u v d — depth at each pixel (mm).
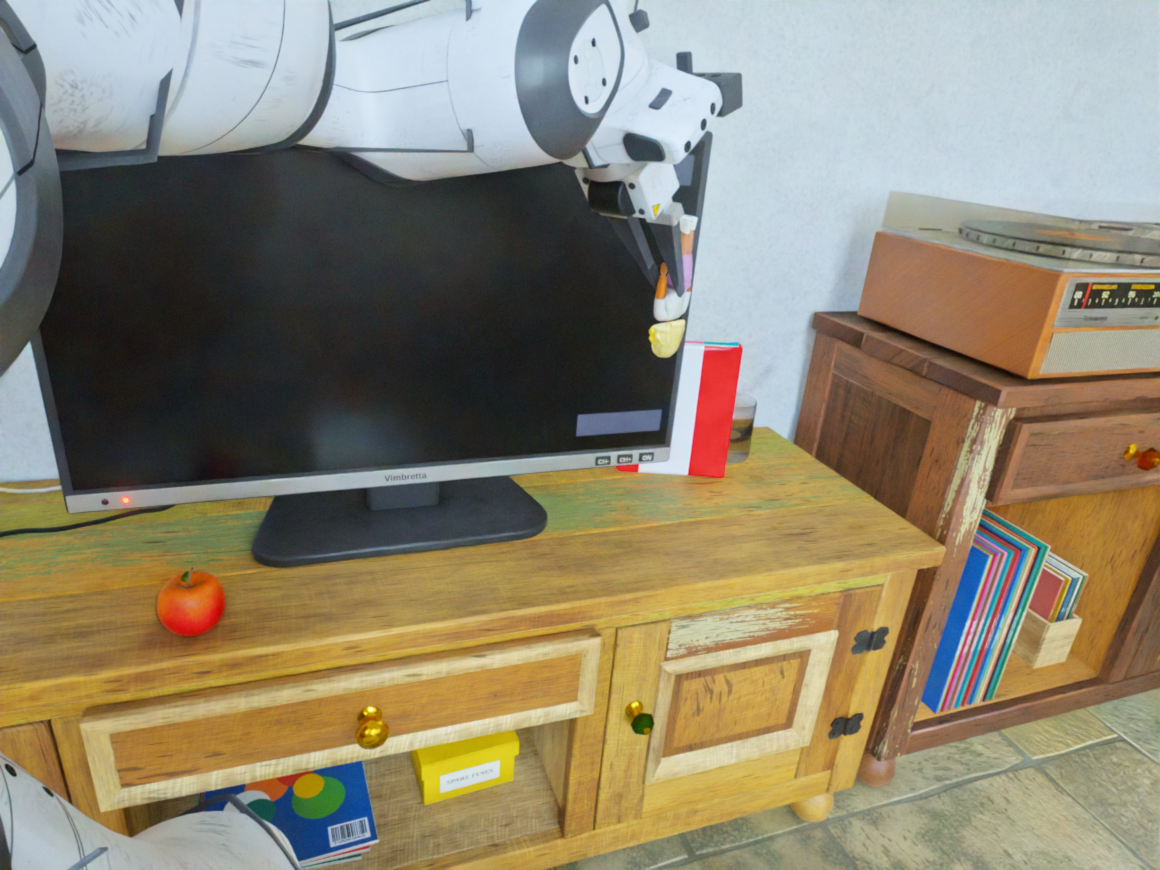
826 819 1238
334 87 434
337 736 796
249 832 343
